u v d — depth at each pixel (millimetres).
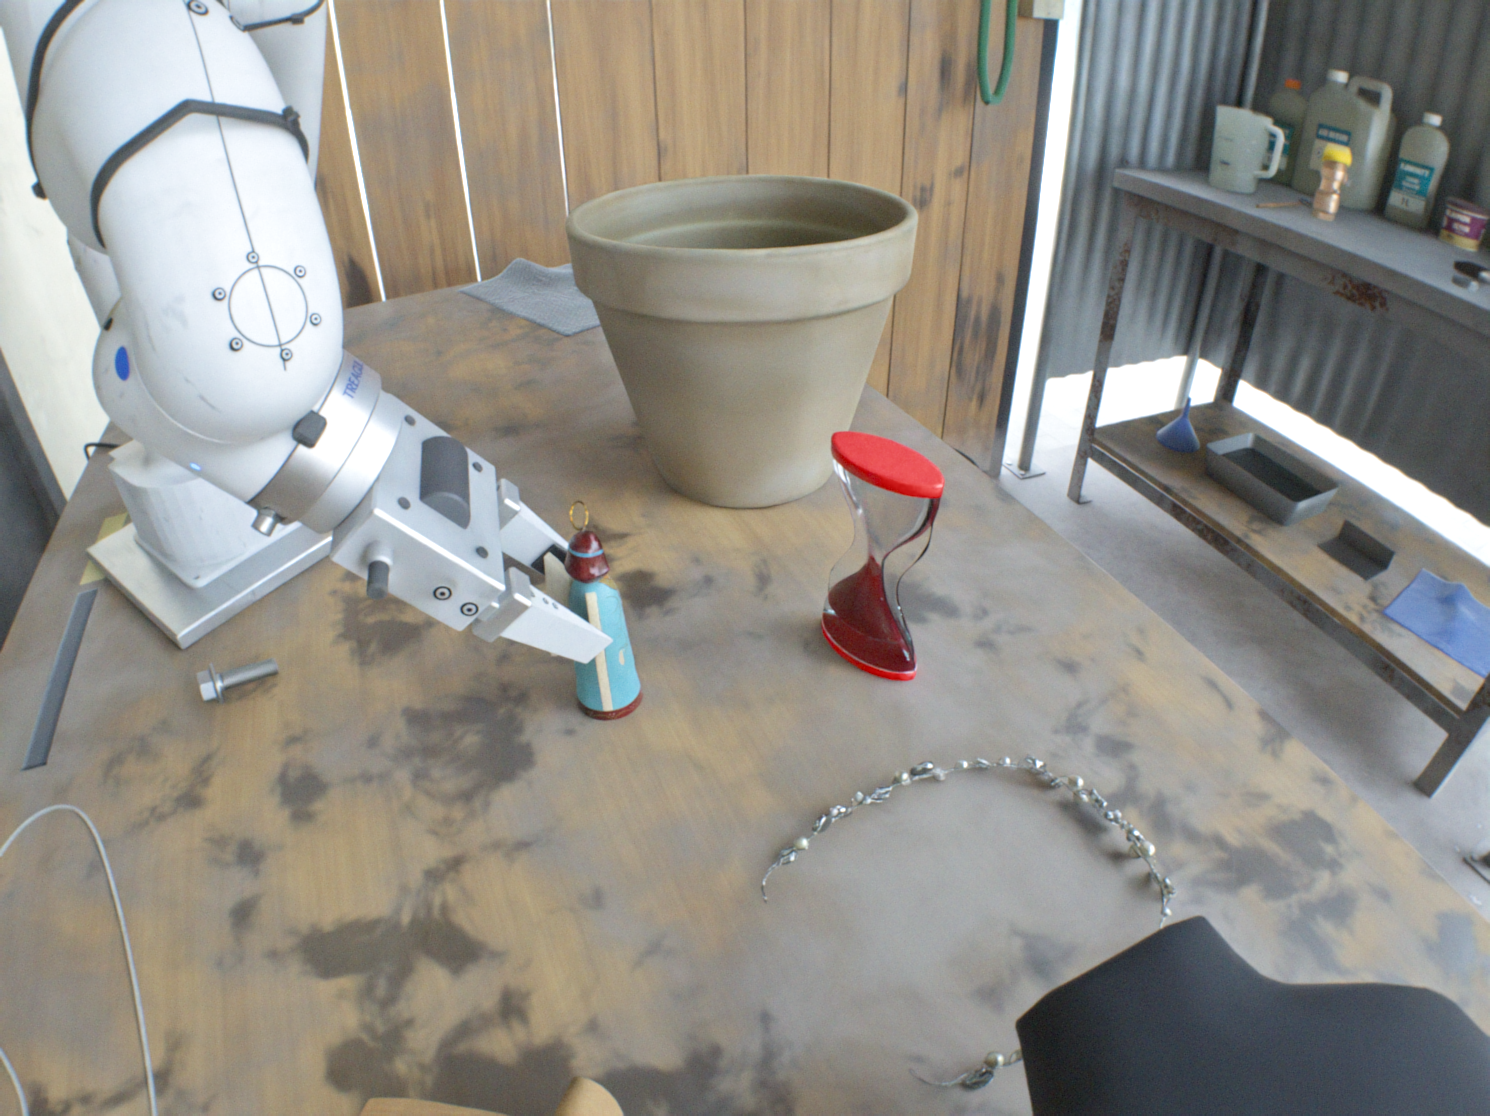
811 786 436
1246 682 1578
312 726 472
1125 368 2864
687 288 495
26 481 915
